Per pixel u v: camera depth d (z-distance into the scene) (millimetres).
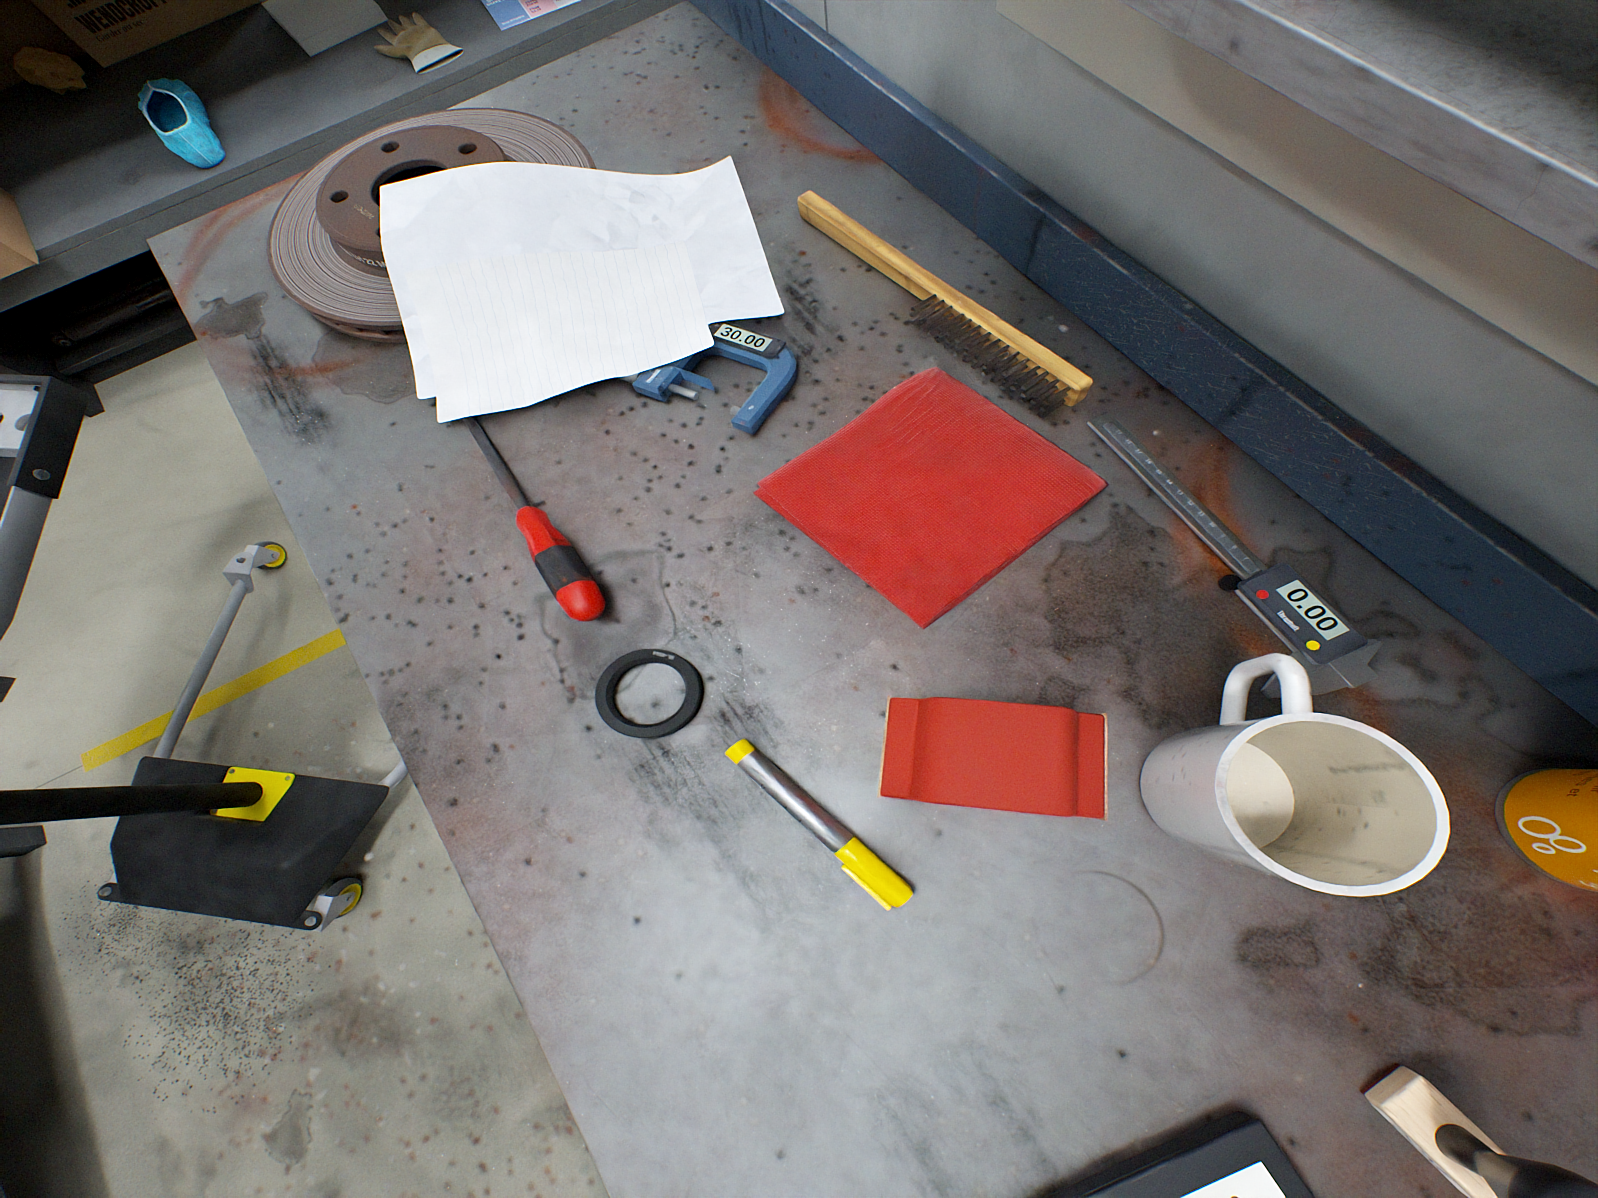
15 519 686
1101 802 344
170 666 1447
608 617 428
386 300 515
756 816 377
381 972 1186
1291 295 373
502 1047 1124
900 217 519
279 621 1457
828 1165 318
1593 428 300
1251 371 377
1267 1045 316
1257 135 307
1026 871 352
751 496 447
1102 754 352
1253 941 330
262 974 1207
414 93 1449
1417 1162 297
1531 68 186
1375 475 354
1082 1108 315
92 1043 1199
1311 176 299
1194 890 341
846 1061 331
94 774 1378
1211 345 388
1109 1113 313
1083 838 354
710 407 476
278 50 1540
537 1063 1110
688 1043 342
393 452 493
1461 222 267
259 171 1441
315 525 478
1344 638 360
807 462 443
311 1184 1089
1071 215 426
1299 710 287
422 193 512
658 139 580
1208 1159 292
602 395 490
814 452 445
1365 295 341
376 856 1257
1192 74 314
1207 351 393
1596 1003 309
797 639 410
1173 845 349
